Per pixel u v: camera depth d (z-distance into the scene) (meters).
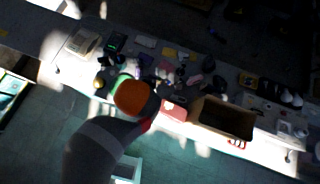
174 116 0.758
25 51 0.922
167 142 1.666
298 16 1.995
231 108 0.667
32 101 1.727
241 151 0.811
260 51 1.938
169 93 0.885
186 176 1.578
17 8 1.009
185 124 0.804
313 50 1.942
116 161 0.321
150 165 1.594
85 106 1.737
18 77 1.656
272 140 0.810
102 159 0.283
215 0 1.854
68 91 1.777
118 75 0.903
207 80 0.918
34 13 1.003
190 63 0.945
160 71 0.921
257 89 0.904
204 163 1.620
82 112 1.717
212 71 0.936
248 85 0.902
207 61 0.838
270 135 0.744
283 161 0.806
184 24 2.112
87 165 0.261
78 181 0.241
